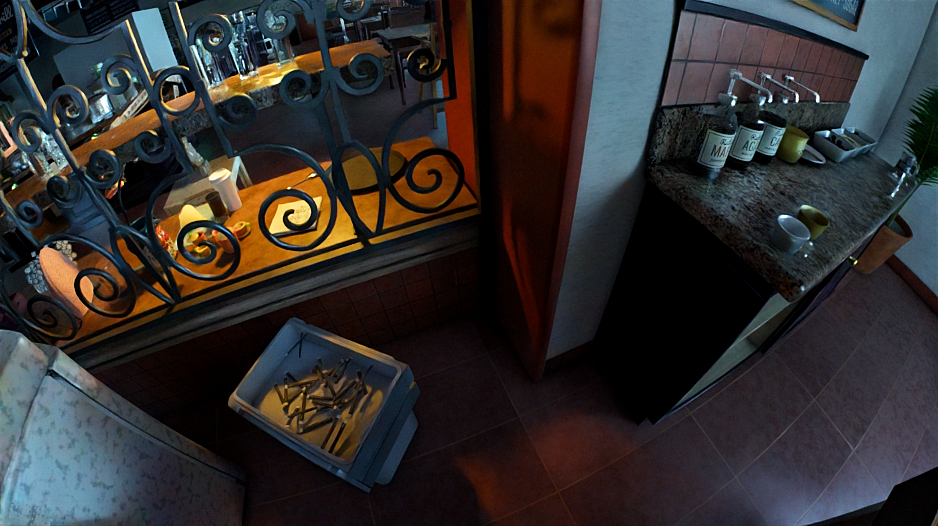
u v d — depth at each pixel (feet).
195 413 4.055
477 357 4.738
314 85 2.324
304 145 9.937
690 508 3.166
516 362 4.662
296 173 4.550
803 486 3.041
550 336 3.729
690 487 3.332
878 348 4.173
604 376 4.443
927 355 3.836
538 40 1.936
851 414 3.522
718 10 1.707
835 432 3.408
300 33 29.078
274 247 3.433
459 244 4.144
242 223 3.602
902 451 2.897
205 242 2.640
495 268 4.439
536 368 4.169
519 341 4.431
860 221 2.023
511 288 4.076
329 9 17.395
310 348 3.535
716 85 2.212
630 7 1.615
